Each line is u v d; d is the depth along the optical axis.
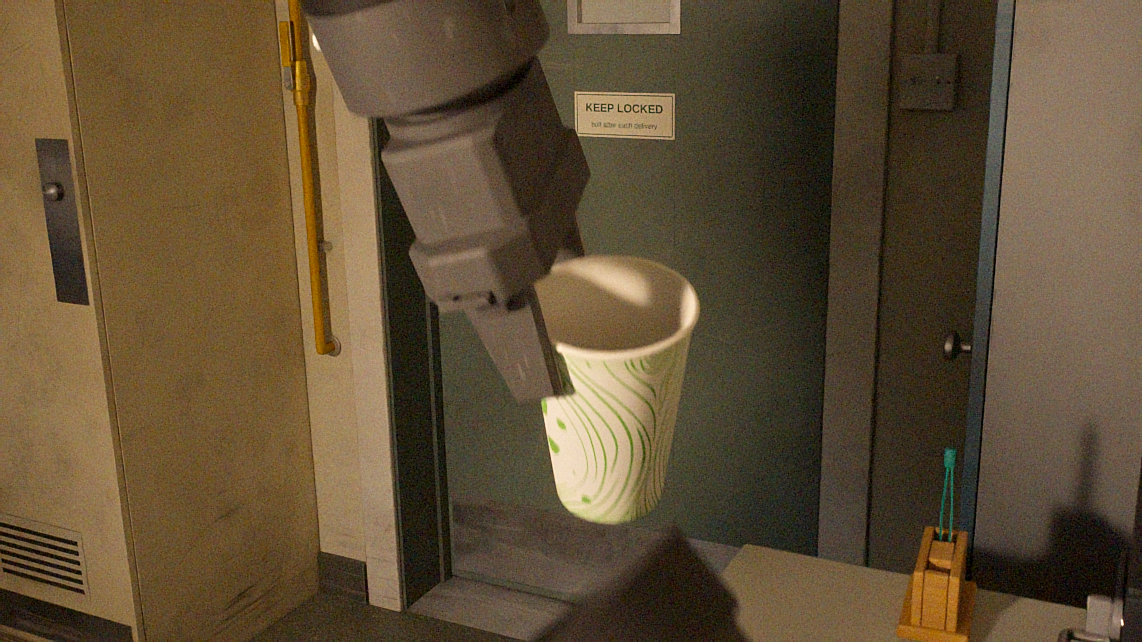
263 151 2.516
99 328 2.175
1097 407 1.181
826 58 2.191
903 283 2.053
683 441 2.526
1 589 2.503
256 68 2.471
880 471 2.158
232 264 2.468
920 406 2.094
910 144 1.990
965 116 1.940
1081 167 1.133
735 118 2.297
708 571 0.167
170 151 2.283
